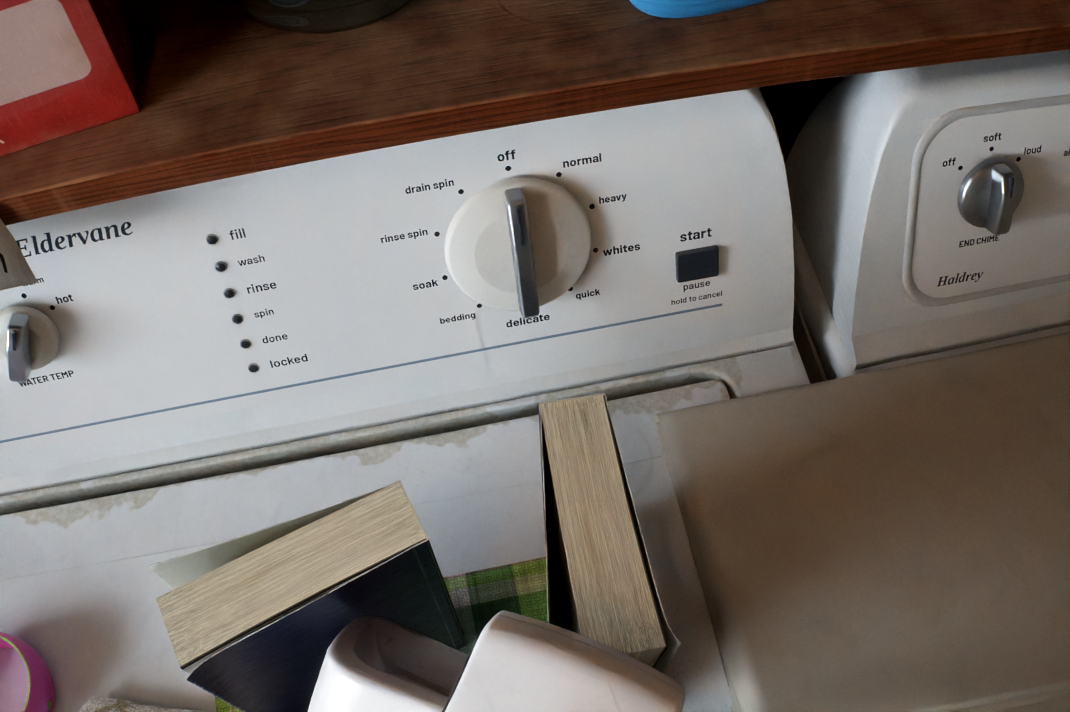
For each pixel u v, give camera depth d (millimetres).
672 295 610
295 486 606
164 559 582
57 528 592
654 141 548
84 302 538
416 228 552
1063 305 649
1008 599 546
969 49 487
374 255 557
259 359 582
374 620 416
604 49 471
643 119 539
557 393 636
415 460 613
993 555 559
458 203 548
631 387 644
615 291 601
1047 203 604
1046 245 623
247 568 394
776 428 604
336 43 477
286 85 463
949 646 530
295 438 618
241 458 618
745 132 555
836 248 633
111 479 610
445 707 292
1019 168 586
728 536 570
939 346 640
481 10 486
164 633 560
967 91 552
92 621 562
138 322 552
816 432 602
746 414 610
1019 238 616
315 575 393
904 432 600
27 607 566
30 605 567
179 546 587
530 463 612
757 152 564
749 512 577
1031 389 614
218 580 392
